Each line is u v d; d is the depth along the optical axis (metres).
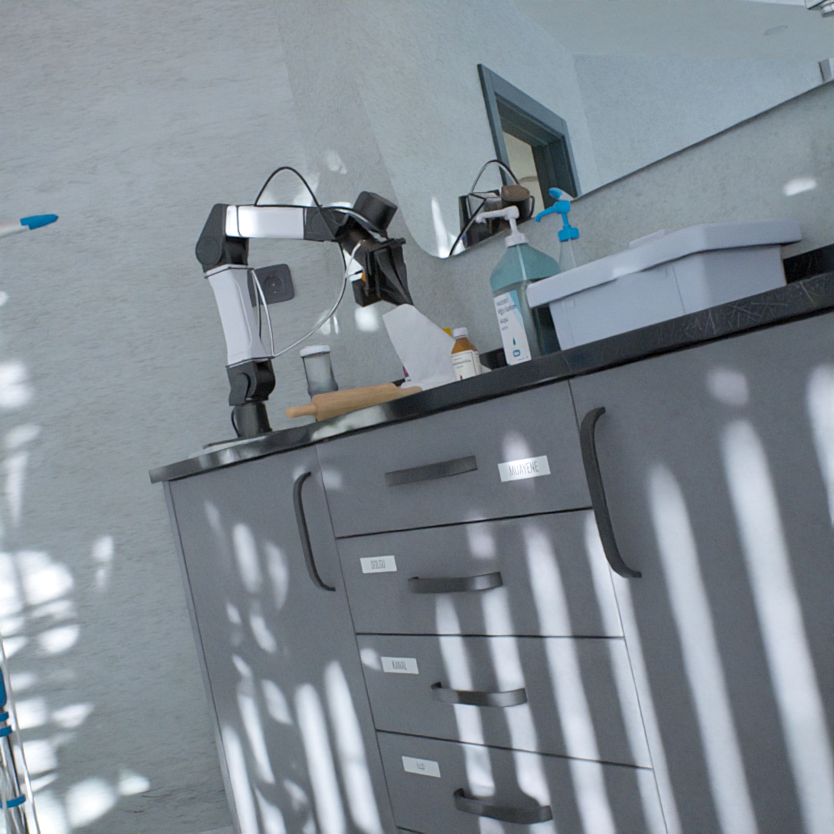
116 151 2.651
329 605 1.857
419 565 1.633
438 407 1.507
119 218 2.645
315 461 1.823
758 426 1.124
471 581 1.491
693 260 1.497
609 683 1.352
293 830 2.087
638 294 1.576
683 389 1.194
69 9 2.661
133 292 2.639
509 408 1.422
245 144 2.658
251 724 2.163
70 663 2.603
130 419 2.627
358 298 2.188
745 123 1.684
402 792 1.763
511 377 1.379
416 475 1.547
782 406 1.098
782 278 1.586
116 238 2.643
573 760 1.426
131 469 2.623
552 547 1.397
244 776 2.224
